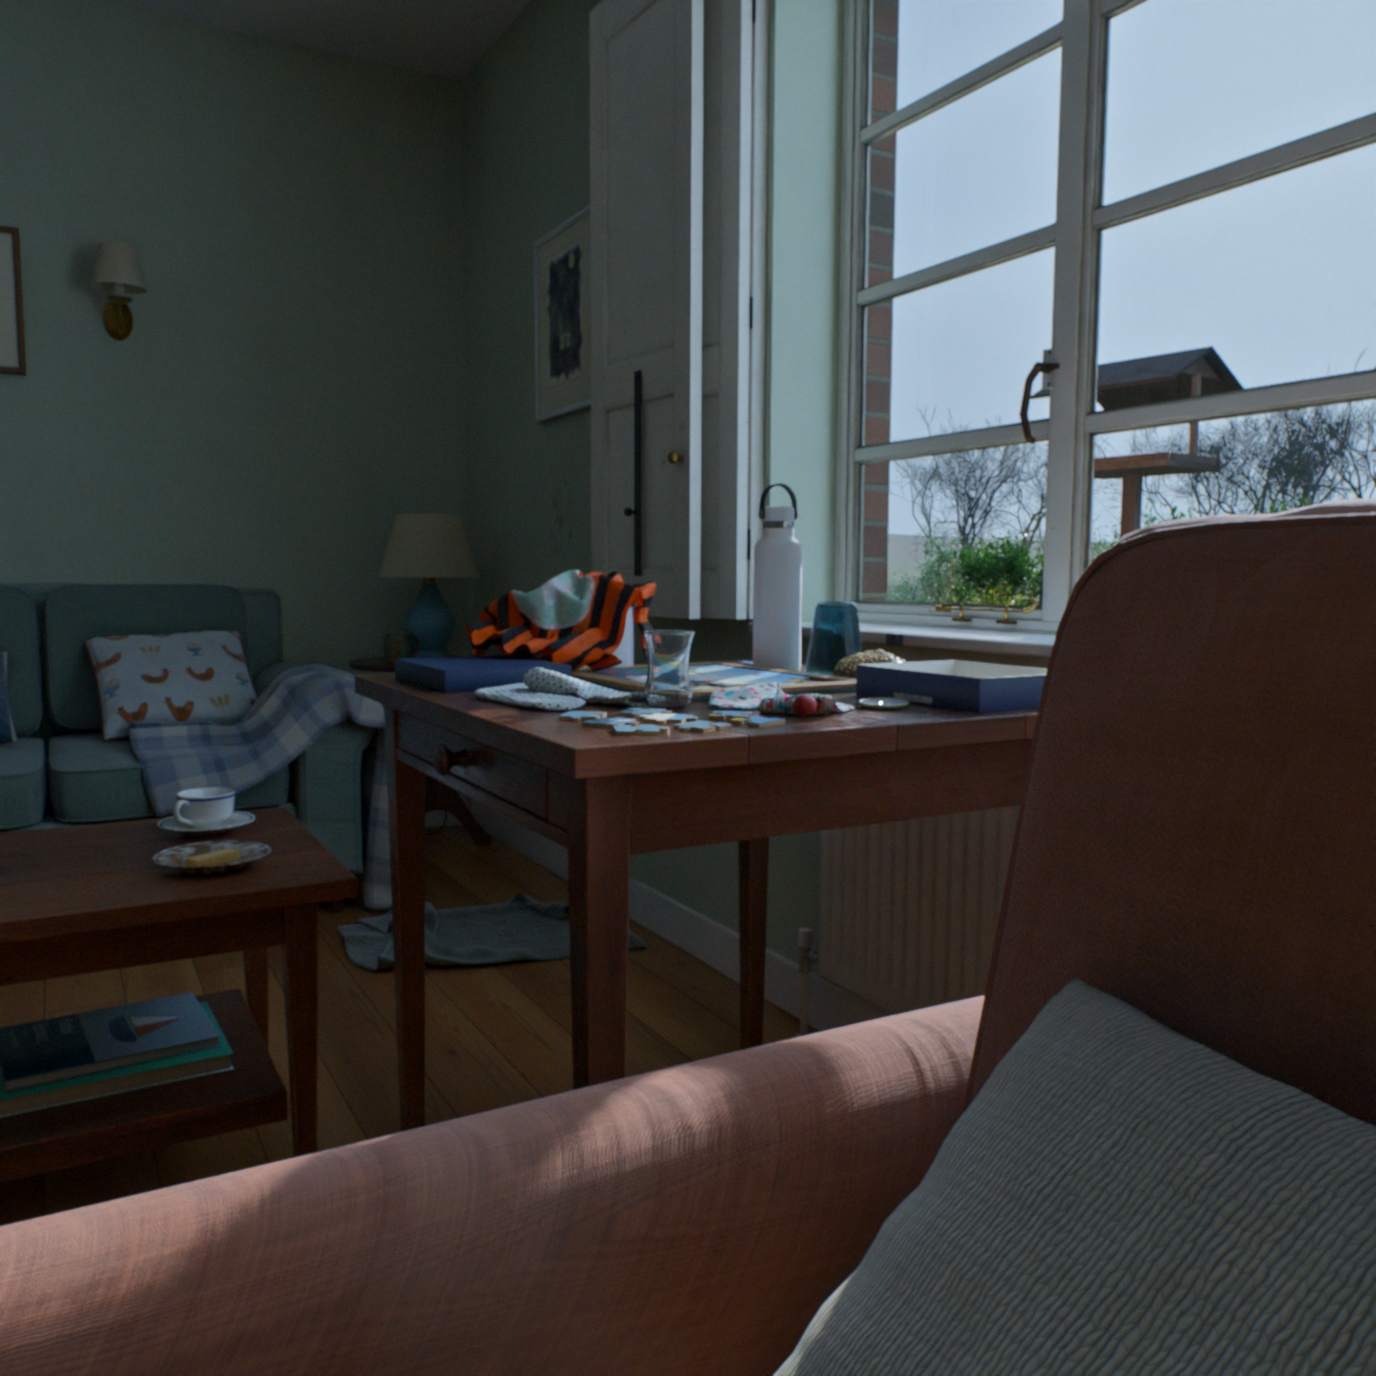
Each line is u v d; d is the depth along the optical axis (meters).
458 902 3.040
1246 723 0.465
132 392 3.387
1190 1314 0.321
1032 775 0.578
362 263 3.673
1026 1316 0.346
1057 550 1.849
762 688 1.329
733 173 2.224
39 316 3.256
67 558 3.342
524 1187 0.526
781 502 2.298
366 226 3.670
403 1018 1.660
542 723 1.132
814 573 2.352
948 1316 0.365
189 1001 1.863
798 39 2.225
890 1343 0.373
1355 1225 0.318
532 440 3.374
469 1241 0.501
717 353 2.293
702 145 2.225
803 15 2.226
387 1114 1.847
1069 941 0.530
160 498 3.448
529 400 3.381
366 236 3.672
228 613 3.320
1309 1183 0.337
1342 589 0.452
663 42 2.294
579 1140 0.555
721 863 2.515
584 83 2.956
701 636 2.549
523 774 1.177
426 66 3.670
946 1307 0.369
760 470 2.293
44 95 3.217
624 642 1.725
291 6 3.285
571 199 3.058
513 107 3.392
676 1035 2.169
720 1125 0.579
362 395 3.709
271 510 3.604
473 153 3.712
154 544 3.450
